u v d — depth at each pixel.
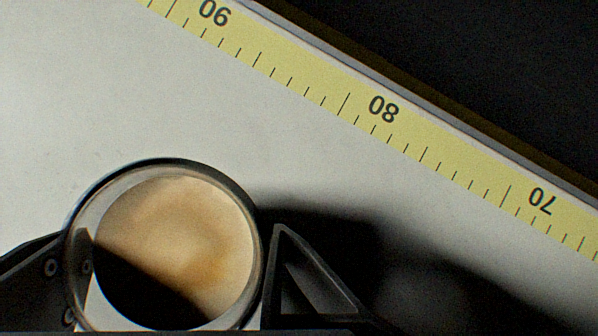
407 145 0.187
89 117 0.175
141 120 0.177
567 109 1.141
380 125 0.186
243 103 0.181
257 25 0.183
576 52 1.150
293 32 0.189
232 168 0.180
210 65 0.180
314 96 0.184
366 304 0.183
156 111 0.178
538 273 0.191
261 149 0.181
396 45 1.102
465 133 0.191
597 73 1.153
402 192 0.186
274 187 0.181
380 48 1.098
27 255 0.109
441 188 0.188
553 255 0.192
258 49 0.182
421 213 0.187
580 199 0.198
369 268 0.183
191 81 0.179
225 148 0.180
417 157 0.187
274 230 0.117
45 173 0.172
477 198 0.189
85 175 0.174
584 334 0.192
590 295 0.193
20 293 0.094
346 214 0.183
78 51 0.175
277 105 0.182
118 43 0.177
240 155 0.180
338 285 0.097
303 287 0.120
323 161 0.183
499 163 0.191
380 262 0.184
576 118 1.142
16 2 0.174
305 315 0.090
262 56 0.183
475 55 1.122
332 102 0.185
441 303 0.186
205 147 0.179
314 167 0.183
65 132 0.174
